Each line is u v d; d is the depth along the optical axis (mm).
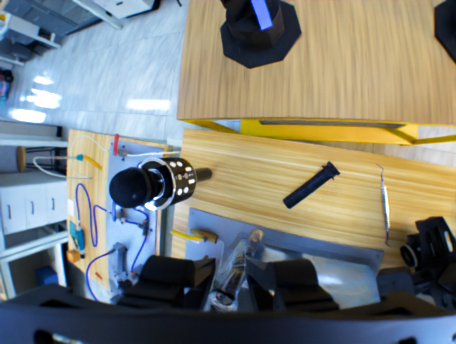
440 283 149
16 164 1369
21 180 1338
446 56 289
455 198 268
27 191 1278
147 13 1514
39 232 1748
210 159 431
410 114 322
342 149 344
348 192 340
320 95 382
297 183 371
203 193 437
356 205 334
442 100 297
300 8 390
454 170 270
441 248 199
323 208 355
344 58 363
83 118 1802
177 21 1396
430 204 286
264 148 392
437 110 302
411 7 307
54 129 1894
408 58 318
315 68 384
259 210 396
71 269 2005
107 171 523
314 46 383
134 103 1529
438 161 845
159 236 458
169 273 68
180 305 62
